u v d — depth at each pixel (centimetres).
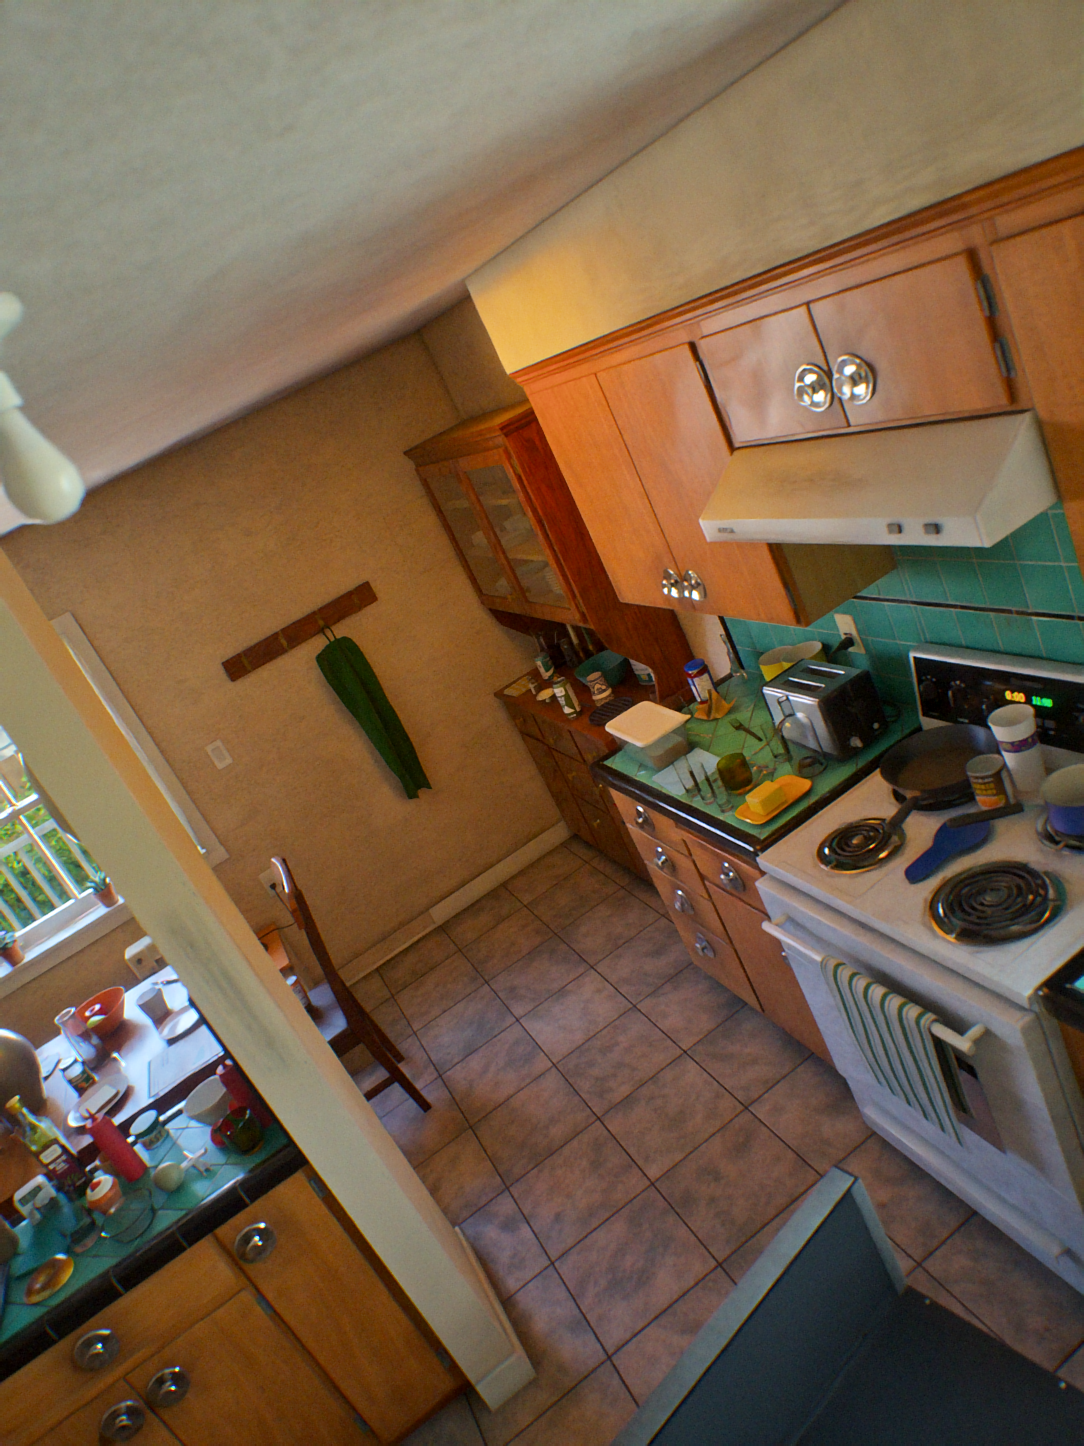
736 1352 134.4
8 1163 289.8
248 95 59.0
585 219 207.0
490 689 454.8
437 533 433.6
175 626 397.2
